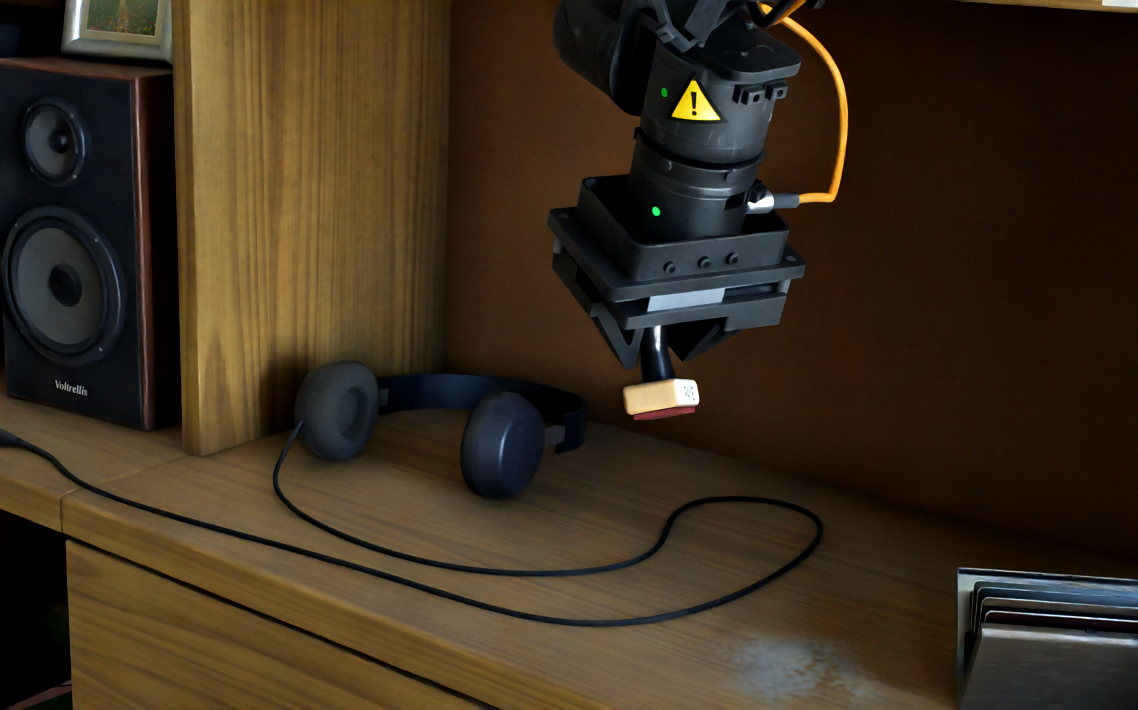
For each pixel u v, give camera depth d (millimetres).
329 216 1120
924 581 918
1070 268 944
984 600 754
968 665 751
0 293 1253
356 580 884
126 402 1112
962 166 971
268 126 1057
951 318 995
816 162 1029
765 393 1085
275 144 1066
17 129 1108
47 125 1088
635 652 813
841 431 1056
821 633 844
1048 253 950
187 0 987
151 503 982
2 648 1593
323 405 1037
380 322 1185
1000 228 965
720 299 747
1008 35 939
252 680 914
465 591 876
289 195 1085
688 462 1099
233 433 1085
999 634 724
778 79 692
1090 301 941
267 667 904
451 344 1245
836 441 1060
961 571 798
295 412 1050
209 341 1052
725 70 672
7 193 1126
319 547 927
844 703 770
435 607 855
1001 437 990
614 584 894
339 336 1152
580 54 737
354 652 863
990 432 994
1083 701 754
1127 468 947
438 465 1071
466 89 1187
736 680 788
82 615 1000
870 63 994
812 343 1056
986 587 765
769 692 776
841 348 1044
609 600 873
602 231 734
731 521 995
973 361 992
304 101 1079
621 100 734
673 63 686
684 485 1054
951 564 944
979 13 947
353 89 1115
